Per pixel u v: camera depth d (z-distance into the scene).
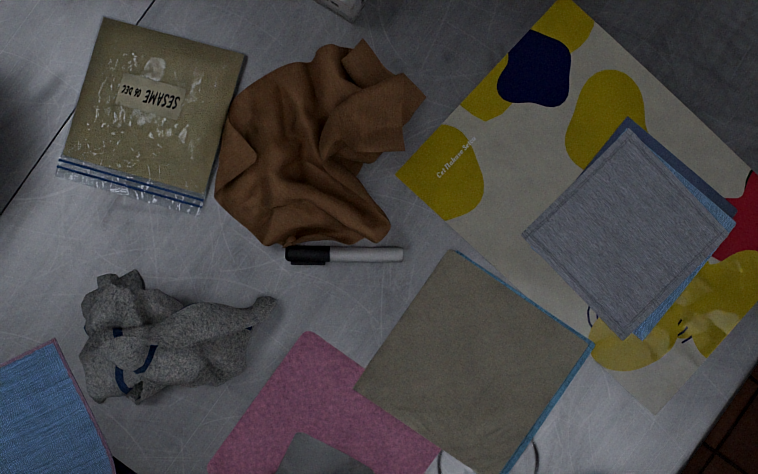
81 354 1.349
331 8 1.423
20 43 1.445
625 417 1.434
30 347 1.437
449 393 1.433
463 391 1.433
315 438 1.432
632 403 1.434
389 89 1.392
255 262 1.439
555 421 1.434
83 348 1.351
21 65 1.444
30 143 1.442
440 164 1.440
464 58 1.444
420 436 1.432
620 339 1.435
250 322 1.392
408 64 1.444
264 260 1.439
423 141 1.442
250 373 1.436
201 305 1.360
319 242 1.439
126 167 1.428
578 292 1.433
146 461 1.434
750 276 1.436
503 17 1.445
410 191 1.440
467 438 1.431
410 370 1.433
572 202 1.434
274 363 1.436
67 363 1.436
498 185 1.439
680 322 1.435
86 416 1.433
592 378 1.435
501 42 1.444
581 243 1.433
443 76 1.443
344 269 1.438
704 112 1.442
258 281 1.438
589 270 1.432
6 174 1.442
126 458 1.434
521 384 1.433
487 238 1.438
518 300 1.435
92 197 1.441
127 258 1.439
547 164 1.440
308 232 1.434
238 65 1.431
